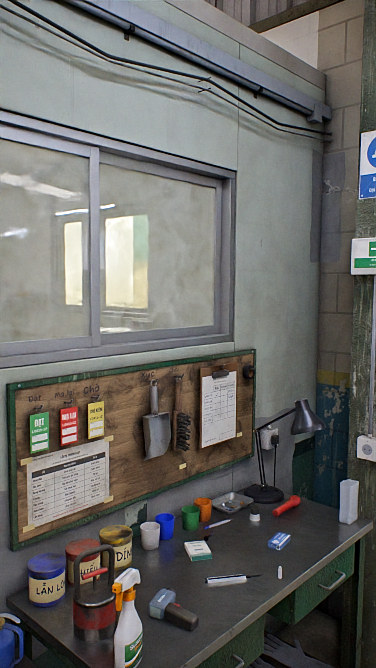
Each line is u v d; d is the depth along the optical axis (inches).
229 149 82.18
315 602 68.17
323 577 69.36
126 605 47.24
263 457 95.01
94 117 63.25
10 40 54.90
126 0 65.58
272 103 89.73
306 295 102.23
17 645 58.95
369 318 80.73
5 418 57.37
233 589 60.16
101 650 49.97
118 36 65.05
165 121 71.81
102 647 50.38
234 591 59.77
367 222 80.02
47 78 58.33
